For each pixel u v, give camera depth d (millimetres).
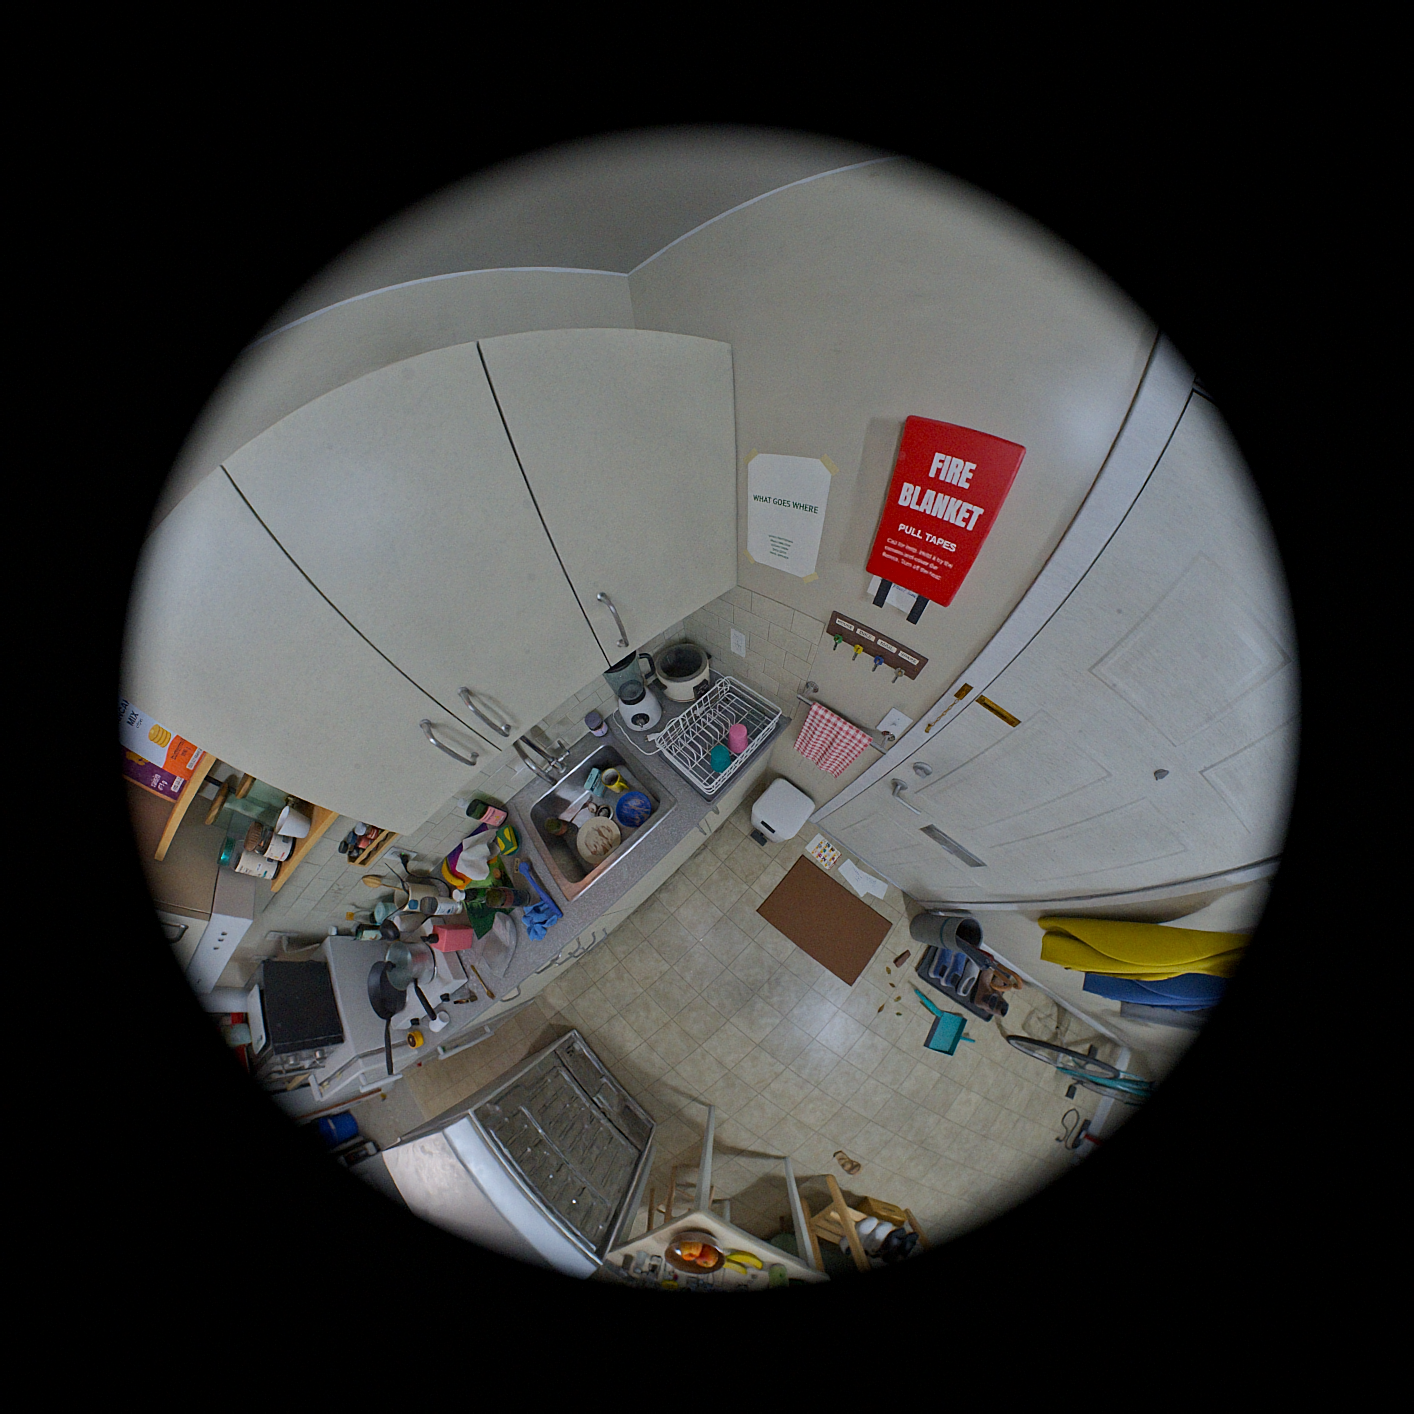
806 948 1179
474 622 333
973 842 667
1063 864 395
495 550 300
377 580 196
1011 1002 669
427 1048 314
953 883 864
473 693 387
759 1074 763
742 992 1069
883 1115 475
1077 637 236
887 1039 775
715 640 1084
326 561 135
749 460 478
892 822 970
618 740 1056
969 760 545
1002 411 149
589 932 892
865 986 995
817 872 1433
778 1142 473
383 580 203
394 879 598
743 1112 619
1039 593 254
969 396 164
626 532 442
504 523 287
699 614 1040
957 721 522
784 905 1342
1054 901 445
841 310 163
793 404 333
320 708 186
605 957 1205
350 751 240
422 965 429
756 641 905
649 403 302
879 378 221
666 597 615
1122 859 237
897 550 384
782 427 381
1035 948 589
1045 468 155
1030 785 422
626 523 430
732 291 198
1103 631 196
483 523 266
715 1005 1033
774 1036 896
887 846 1116
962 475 232
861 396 259
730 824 1672
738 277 172
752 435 429
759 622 831
